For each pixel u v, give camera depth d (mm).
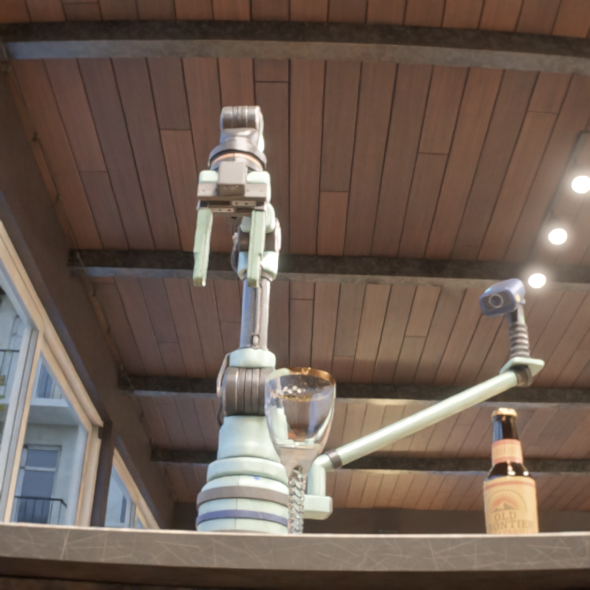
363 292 4135
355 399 5020
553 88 2856
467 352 4661
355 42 2599
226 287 4141
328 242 3766
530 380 1385
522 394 5018
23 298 3433
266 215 979
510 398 5005
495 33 2631
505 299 1390
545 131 3056
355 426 5677
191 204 3551
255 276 919
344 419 5577
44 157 3301
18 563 696
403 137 3130
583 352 4615
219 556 666
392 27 2637
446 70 2815
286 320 4412
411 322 4382
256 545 668
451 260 3843
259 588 729
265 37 2609
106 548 674
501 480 957
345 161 3269
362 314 4327
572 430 5643
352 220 3612
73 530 684
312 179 3376
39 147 3243
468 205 3482
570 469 6126
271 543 668
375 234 3697
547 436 5750
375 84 2892
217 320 4440
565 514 7339
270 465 1158
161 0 2588
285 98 2973
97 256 3851
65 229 3742
